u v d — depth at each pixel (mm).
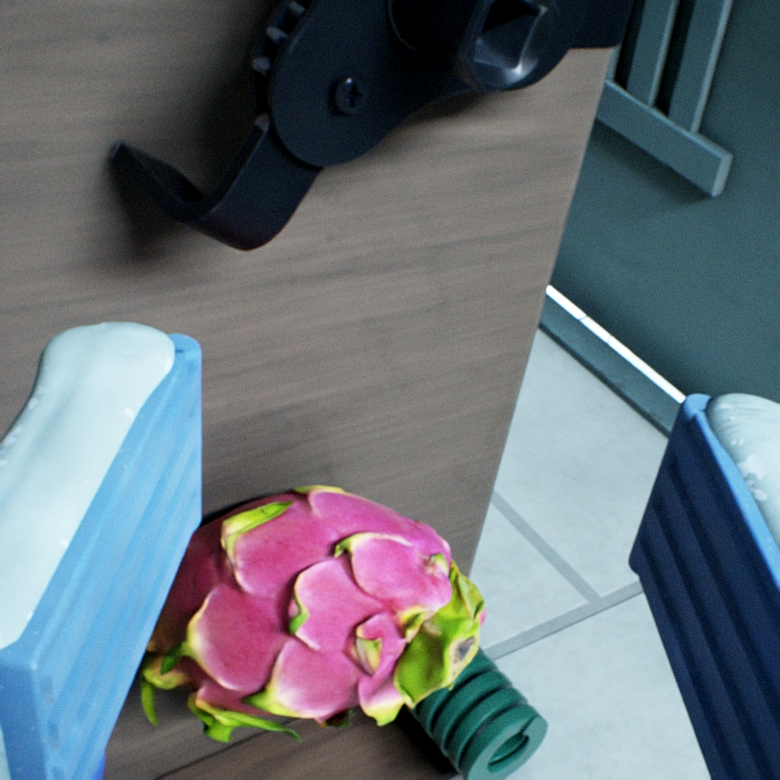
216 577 335
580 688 556
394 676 325
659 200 699
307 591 319
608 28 275
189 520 113
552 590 602
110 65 255
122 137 268
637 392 741
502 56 232
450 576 328
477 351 401
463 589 322
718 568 104
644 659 578
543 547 625
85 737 88
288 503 335
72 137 261
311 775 467
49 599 79
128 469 91
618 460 695
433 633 315
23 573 80
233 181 240
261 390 349
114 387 97
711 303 696
